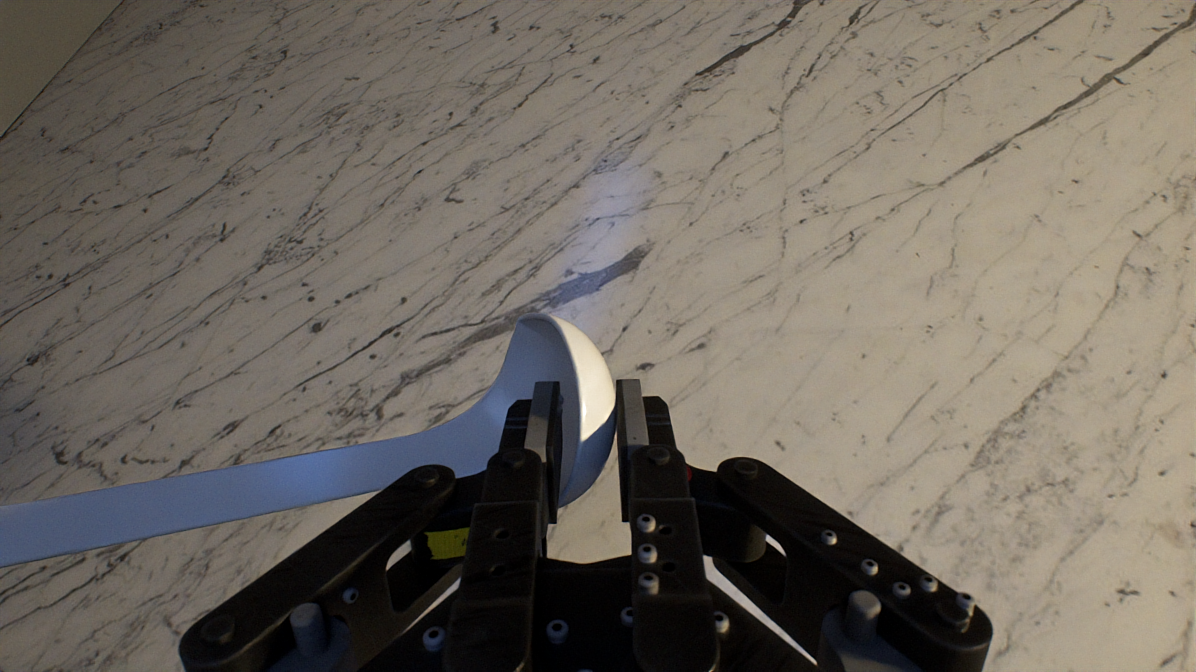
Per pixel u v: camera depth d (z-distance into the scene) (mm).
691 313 397
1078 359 354
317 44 564
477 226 449
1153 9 463
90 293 467
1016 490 327
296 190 487
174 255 473
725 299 399
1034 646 295
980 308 375
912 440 346
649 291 408
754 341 384
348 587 119
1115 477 324
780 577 140
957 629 101
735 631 104
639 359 388
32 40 571
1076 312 366
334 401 401
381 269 442
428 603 140
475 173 471
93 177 524
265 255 461
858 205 417
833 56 480
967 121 437
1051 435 337
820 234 411
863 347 373
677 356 385
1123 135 416
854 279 394
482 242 442
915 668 104
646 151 460
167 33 602
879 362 368
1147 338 354
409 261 442
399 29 558
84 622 357
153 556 369
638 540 116
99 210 505
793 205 424
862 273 395
